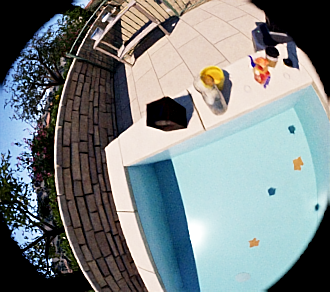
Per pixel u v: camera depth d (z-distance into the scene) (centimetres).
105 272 84.7
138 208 83.0
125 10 76.2
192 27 107.2
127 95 177.2
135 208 81.0
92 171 131.7
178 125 51.2
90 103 156.4
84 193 114.8
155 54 145.6
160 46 140.7
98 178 136.2
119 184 89.3
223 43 85.9
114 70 221.7
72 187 106.8
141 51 167.6
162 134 65.5
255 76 32.8
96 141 149.8
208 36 95.2
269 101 34.8
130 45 139.4
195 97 54.2
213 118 49.0
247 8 52.5
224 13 75.4
